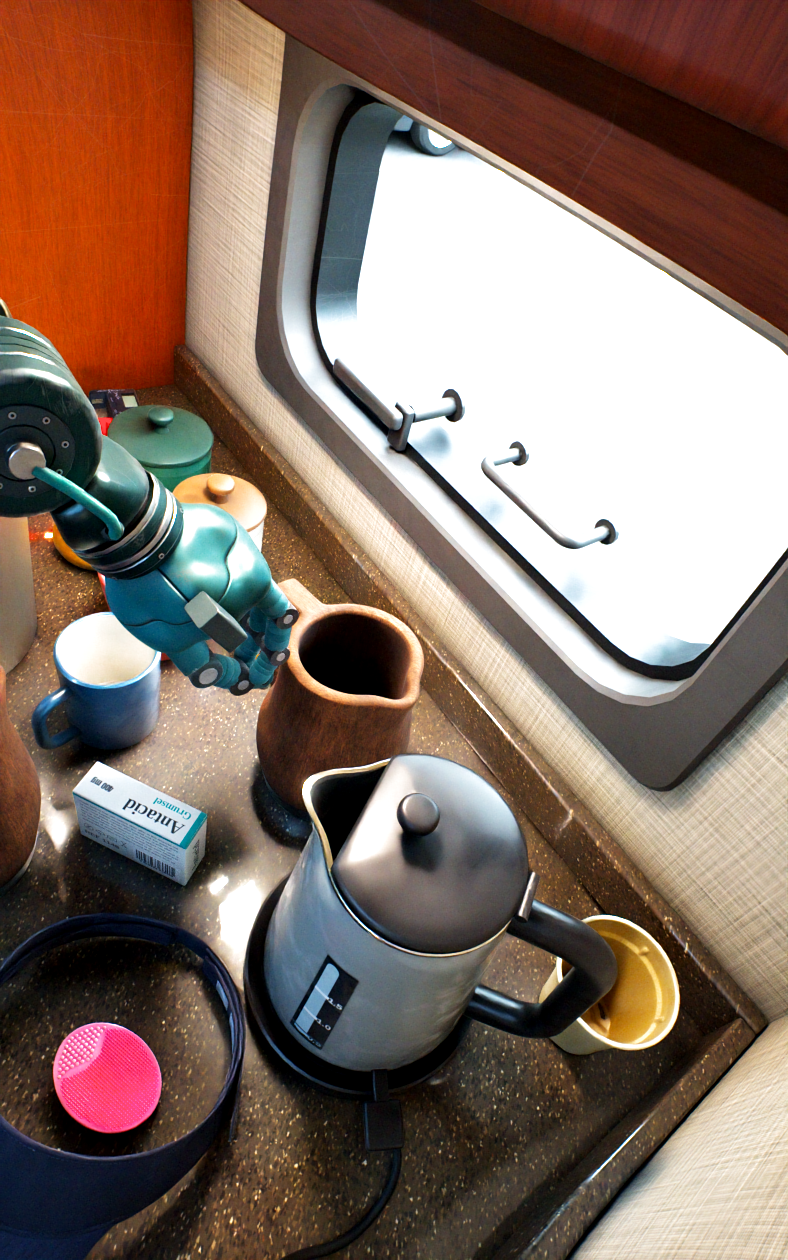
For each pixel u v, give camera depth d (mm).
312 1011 465
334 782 447
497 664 695
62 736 621
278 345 812
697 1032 600
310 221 741
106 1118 455
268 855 622
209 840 619
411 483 721
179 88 788
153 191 850
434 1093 530
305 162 692
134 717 629
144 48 746
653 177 117
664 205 117
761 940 547
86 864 584
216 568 422
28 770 519
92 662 664
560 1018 468
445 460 739
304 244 756
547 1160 515
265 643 517
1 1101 470
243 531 447
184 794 642
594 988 426
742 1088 471
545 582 653
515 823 440
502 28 129
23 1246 410
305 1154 487
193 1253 443
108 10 715
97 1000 522
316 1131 498
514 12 105
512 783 703
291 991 479
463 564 674
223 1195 463
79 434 329
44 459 316
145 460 797
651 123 114
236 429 936
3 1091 473
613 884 633
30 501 336
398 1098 523
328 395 793
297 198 715
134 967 542
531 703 674
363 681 665
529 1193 500
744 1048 542
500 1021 512
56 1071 468
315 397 789
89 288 888
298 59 632
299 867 467
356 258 791
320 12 164
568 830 658
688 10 87
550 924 417
